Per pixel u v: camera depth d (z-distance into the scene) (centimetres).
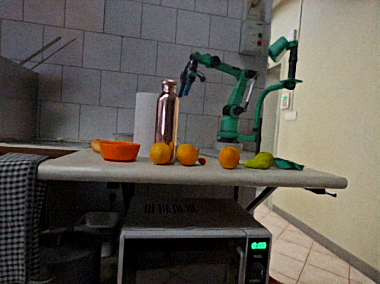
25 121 110.8
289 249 207.5
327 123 224.6
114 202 132.9
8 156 55.9
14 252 52.2
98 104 128.1
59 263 60.9
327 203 218.0
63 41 123.0
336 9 222.9
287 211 279.1
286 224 266.8
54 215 127.5
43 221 66.4
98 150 80.2
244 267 63.3
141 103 80.9
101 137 129.4
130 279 61.8
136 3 128.4
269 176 65.1
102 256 96.3
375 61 179.5
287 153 287.1
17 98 103.1
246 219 78.4
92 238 73.1
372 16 184.6
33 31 120.2
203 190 142.0
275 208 303.5
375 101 177.4
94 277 69.5
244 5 135.0
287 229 252.8
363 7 193.4
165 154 63.9
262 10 141.6
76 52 124.5
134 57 129.9
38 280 57.3
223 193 144.4
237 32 139.7
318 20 247.1
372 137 177.9
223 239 65.9
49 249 64.7
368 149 180.5
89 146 99.1
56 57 122.9
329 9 232.1
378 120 174.0
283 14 317.9
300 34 276.8
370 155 178.5
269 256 68.8
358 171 187.8
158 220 71.9
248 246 67.3
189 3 133.5
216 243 65.6
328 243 212.1
